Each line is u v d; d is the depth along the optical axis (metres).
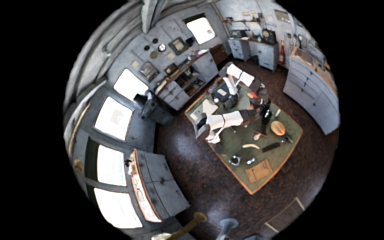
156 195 0.903
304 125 0.825
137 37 0.927
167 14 0.766
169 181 1.433
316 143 0.488
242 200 0.908
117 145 1.265
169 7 0.459
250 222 0.518
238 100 0.839
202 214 0.984
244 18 0.926
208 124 0.377
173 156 1.945
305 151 0.649
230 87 0.682
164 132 2.454
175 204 0.976
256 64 1.945
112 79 1.164
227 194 1.086
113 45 0.433
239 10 0.715
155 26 0.957
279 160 0.440
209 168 1.467
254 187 0.445
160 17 0.746
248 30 1.242
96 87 0.628
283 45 0.828
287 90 1.120
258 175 0.477
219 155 0.709
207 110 0.969
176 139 2.126
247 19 0.904
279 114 0.580
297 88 0.830
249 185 0.474
